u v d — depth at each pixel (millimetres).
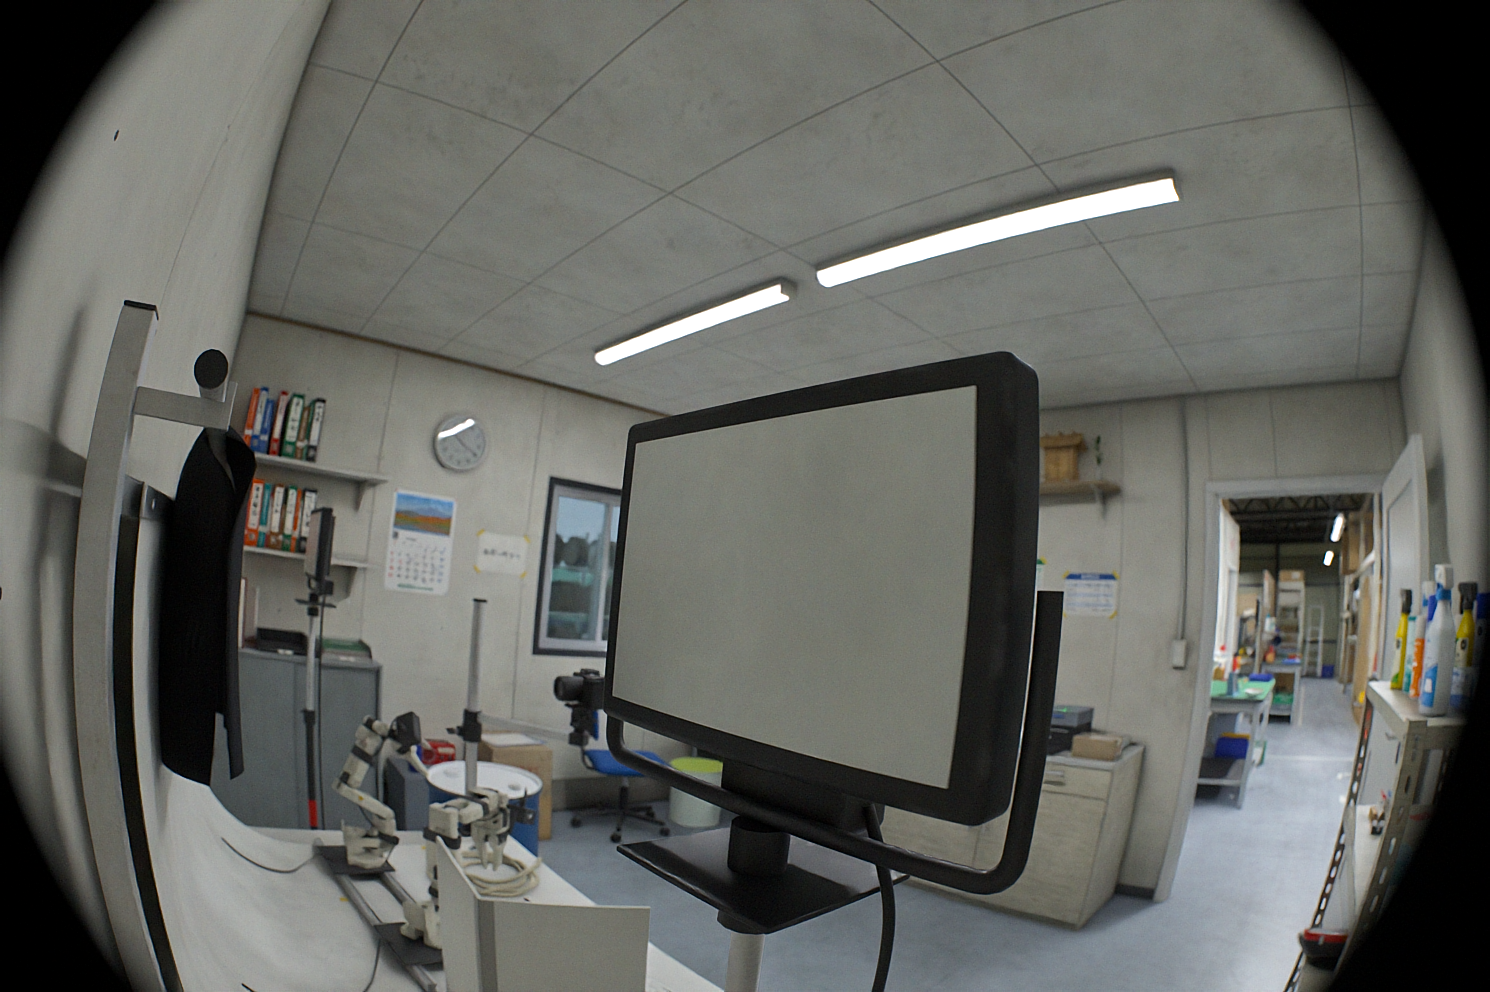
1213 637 2632
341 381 3105
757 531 349
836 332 2827
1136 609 2937
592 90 1383
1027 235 1822
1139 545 2974
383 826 1244
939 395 279
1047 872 2488
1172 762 2629
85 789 272
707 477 385
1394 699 823
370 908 1017
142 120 267
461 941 754
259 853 1066
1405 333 1556
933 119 1380
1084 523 3224
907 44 1138
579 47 1224
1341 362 2000
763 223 1995
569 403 4006
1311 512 9490
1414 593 1325
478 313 2867
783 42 1188
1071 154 1385
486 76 1306
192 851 711
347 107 1351
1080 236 1755
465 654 3528
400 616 3296
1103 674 3012
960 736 249
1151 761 2716
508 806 1249
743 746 335
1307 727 6247
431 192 1835
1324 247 1342
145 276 454
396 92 1324
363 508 3186
